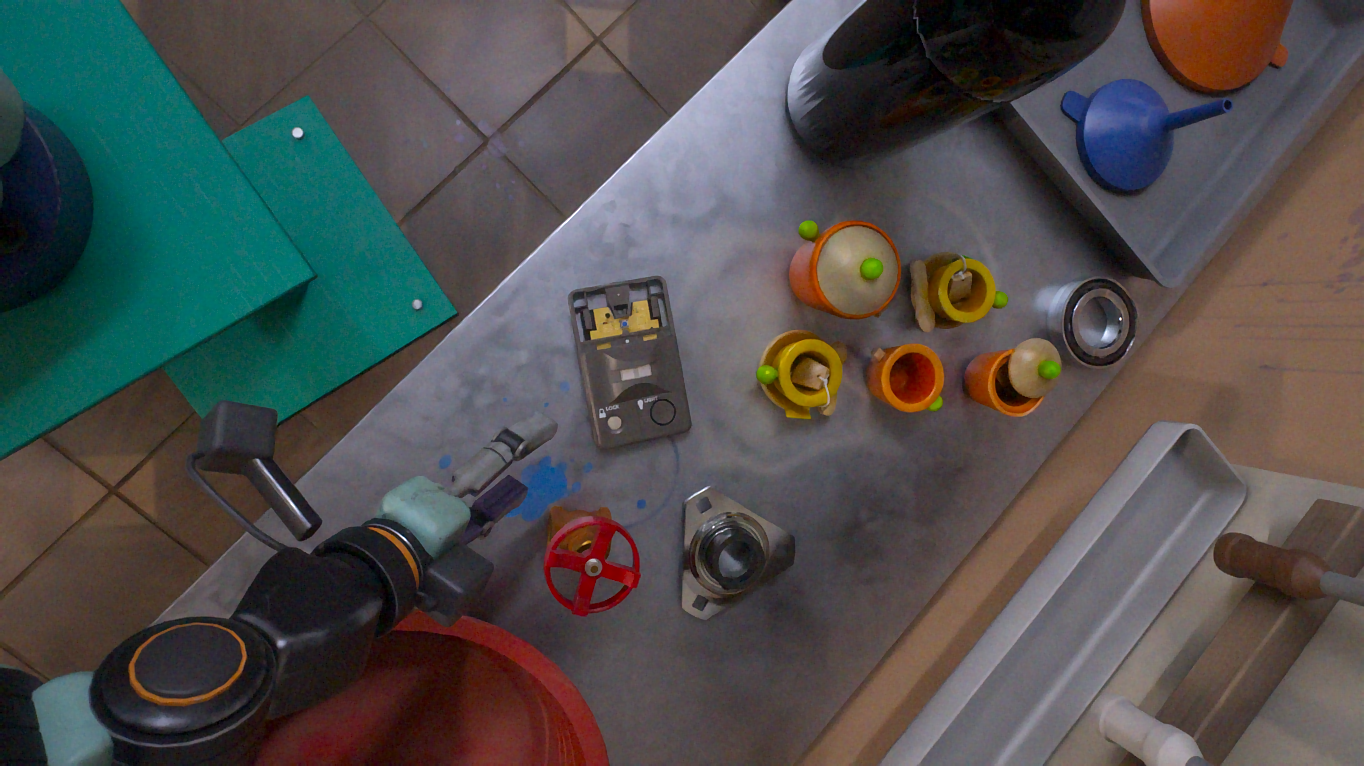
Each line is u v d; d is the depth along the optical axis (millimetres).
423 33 1350
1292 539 434
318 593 274
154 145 564
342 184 1312
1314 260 644
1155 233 703
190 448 1280
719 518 591
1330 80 706
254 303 585
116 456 1253
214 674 225
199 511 1287
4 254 505
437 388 549
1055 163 643
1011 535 665
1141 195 698
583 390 576
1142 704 454
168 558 1277
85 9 550
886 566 648
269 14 1286
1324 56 735
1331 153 733
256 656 240
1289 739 386
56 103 548
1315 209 691
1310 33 742
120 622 1263
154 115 564
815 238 557
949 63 421
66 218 522
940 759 479
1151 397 665
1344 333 566
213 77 1269
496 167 1390
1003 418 672
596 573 478
